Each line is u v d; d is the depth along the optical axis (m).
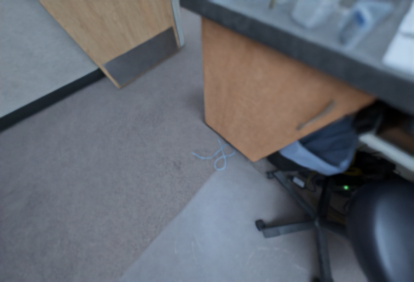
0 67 0.839
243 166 0.887
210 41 0.384
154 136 1.000
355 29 0.183
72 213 0.768
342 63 0.198
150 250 0.686
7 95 0.933
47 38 0.902
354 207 0.357
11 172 0.881
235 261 0.663
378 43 0.198
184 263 0.661
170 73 1.334
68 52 1.020
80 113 1.106
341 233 0.508
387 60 0.178
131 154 0.934
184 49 1.527
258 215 0.755
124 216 0.759
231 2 0.271
